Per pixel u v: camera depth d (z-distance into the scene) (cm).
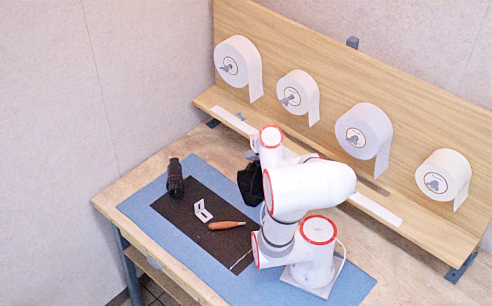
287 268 187.1
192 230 200.5
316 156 176.1
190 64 221.0
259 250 168.3
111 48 185.9
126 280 250.2
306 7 194.1
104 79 190.2
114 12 179.5
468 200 170.7
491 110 165.2
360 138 175.4
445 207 178.8
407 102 167.1
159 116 222.2
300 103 190.7
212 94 227.5
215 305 179.3
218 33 213.1
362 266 189.7
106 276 248.7
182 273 187.9
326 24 191.8
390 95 170.2
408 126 171.7
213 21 211.4
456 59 164.3
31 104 172.4
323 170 133.9
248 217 204.7
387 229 200.8
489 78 160.3
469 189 168.2
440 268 189.1
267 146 174.4
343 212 206.4
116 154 213.7
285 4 200.3
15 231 193.4
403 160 180.6
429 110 163.0
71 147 194.0
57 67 173.0
